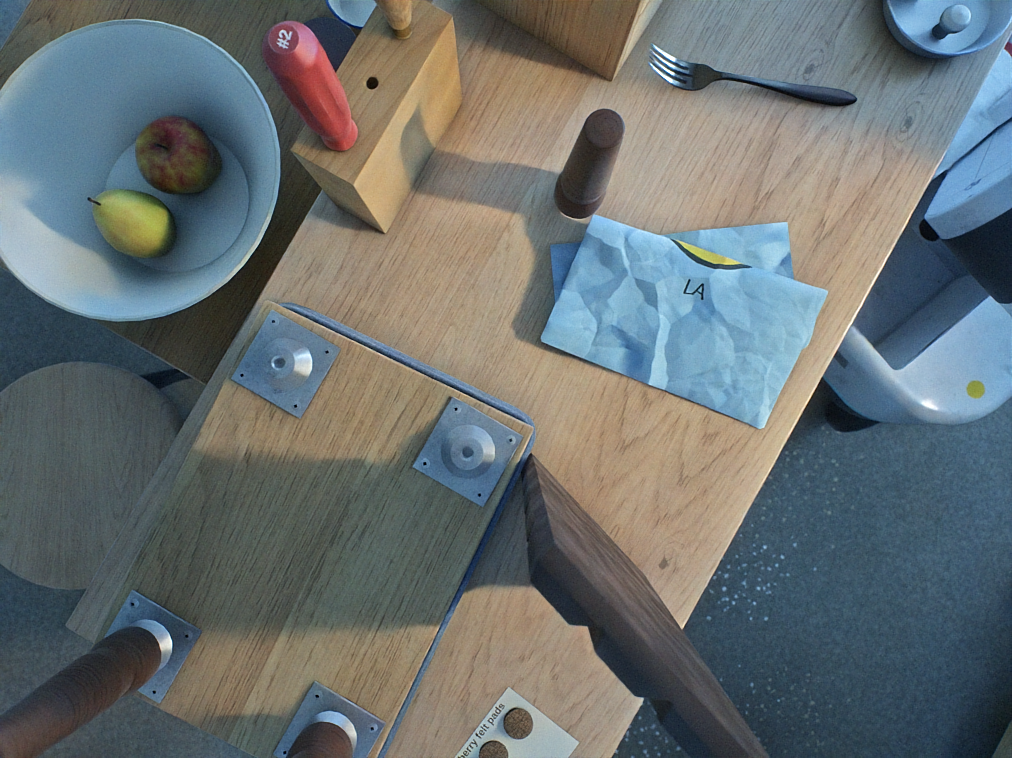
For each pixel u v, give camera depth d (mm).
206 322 573
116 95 540
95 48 509
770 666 1276
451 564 413
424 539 414
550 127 496
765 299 467
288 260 494
